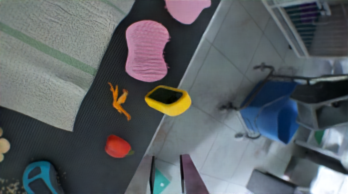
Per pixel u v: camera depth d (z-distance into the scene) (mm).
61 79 278
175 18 357
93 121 334
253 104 1202
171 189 1273
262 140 1731
